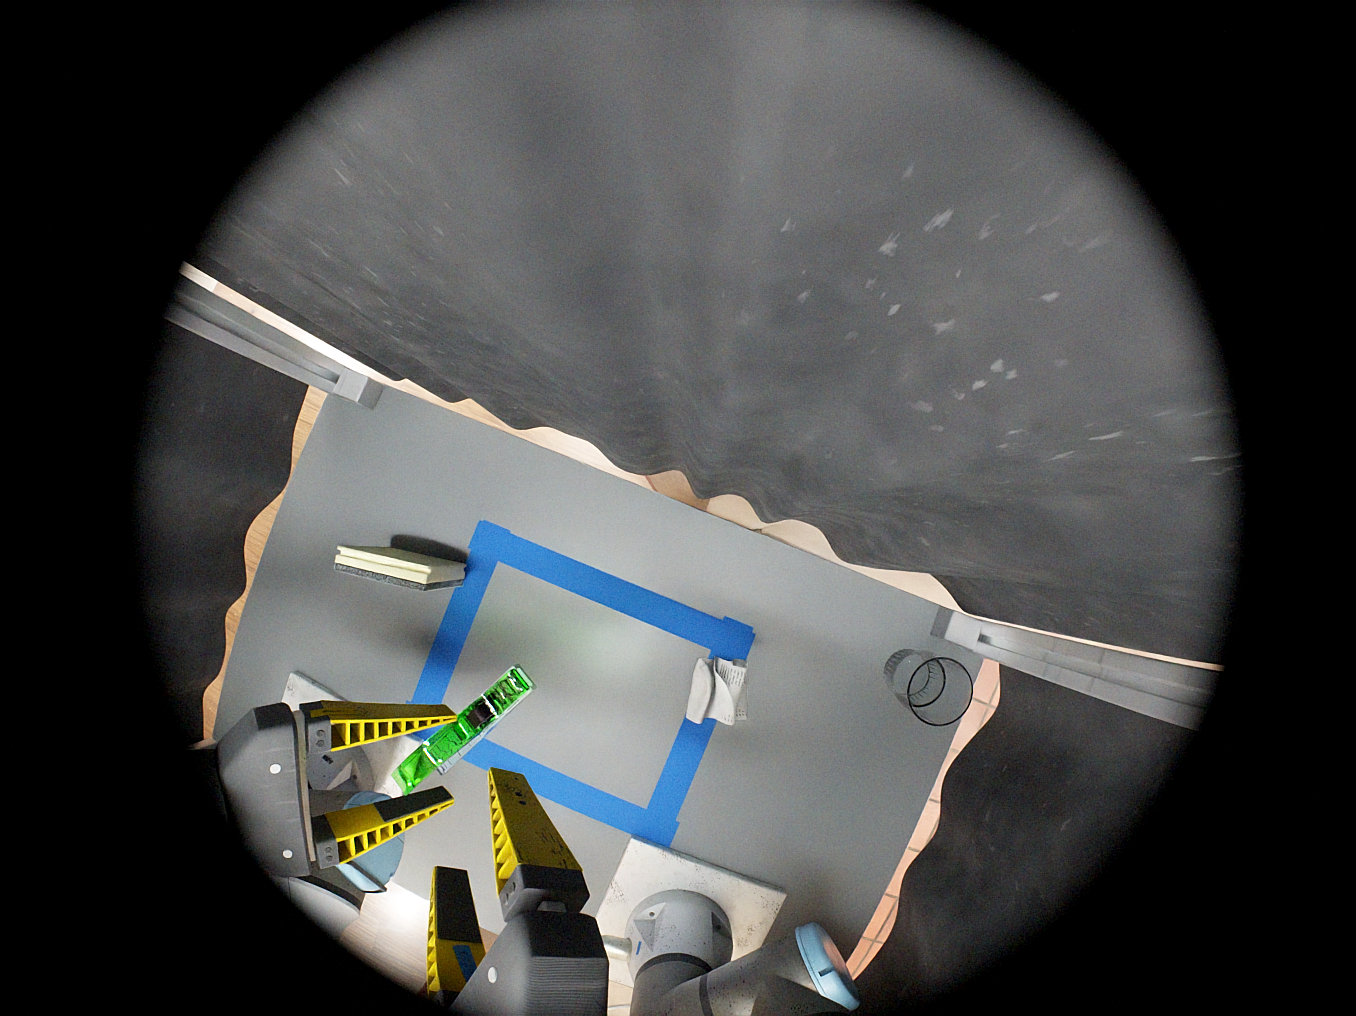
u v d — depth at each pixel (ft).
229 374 1.559
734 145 0.255
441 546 1.902
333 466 1.938
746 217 0.305
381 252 0.644
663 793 1.807
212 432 1.534
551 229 0.434
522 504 1.913
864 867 1.769
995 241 0.289
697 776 1.812
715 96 0.235
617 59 0.266
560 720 1.837
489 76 0.267
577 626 1.868
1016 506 0.694
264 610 1.888
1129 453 0.390
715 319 0.470
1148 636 0.964
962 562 1.034
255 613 1.887
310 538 1.912
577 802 1.807
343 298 0.897
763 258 0.338
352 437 1.948
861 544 1.529
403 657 1.865
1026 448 0.440
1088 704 1.343
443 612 1.879
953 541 0.976
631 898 1.735
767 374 0.559
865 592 1.866
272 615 1.885
